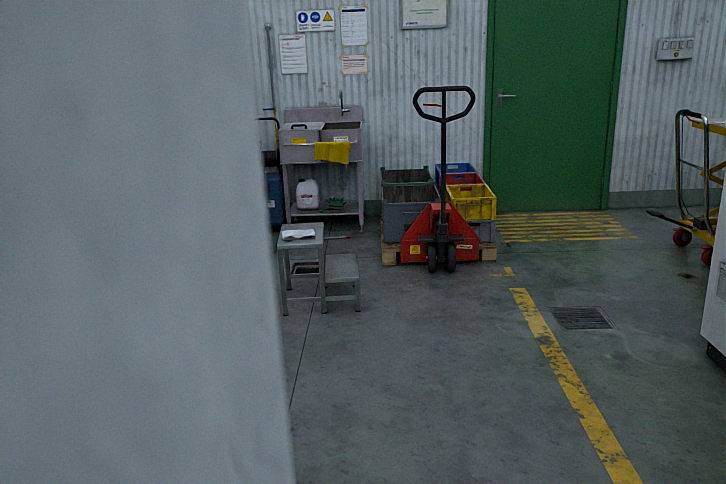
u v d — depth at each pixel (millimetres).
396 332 3335
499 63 5043
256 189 512
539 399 2681
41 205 207
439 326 3383
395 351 3135
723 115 5148
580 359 2991
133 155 273
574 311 3514
